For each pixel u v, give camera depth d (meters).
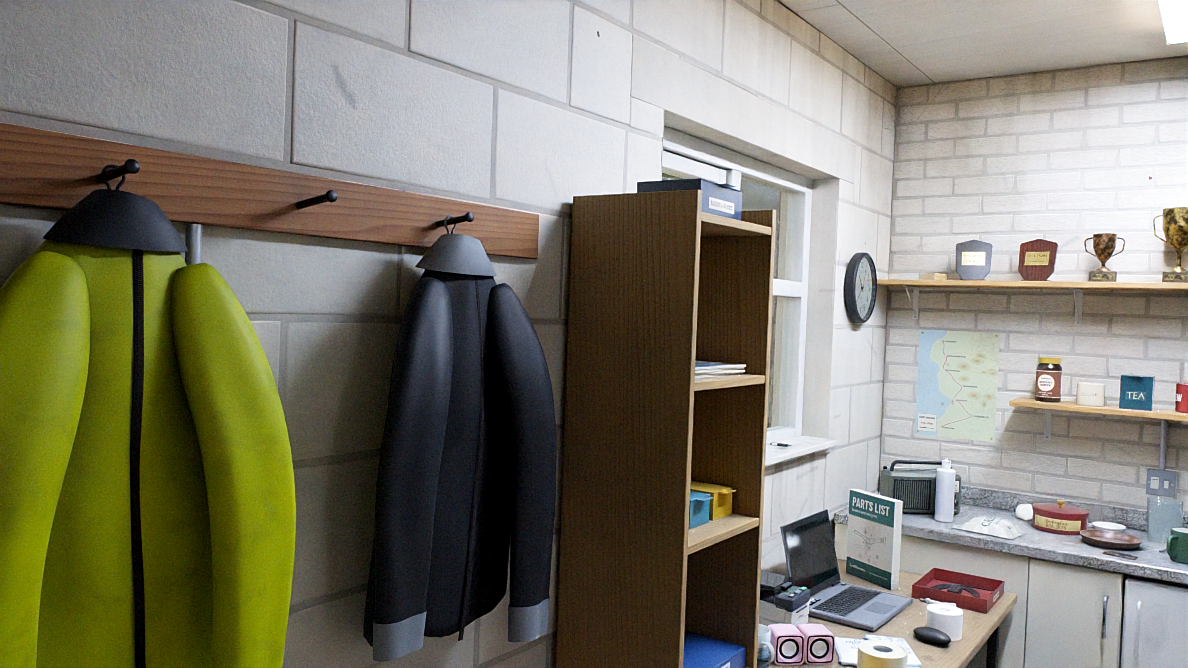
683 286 1.717
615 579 1.810
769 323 1.989
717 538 1.836
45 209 1.061
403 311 1.526
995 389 3.418
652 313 1.758
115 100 1.122
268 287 1.311
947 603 2.528
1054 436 3.305
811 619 2.549
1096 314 3.226
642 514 1.772
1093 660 2.759
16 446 0.900
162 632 1.097
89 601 1.019
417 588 1.381
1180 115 3.075
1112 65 3.196
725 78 2.437
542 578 1.599
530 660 1.856
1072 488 3.268
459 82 1.612
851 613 2.556
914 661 2.217
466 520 1.519
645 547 1.768
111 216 1.020
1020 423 3.370
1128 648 2.704
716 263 2.059
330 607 1.430
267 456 1.130
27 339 0.925
